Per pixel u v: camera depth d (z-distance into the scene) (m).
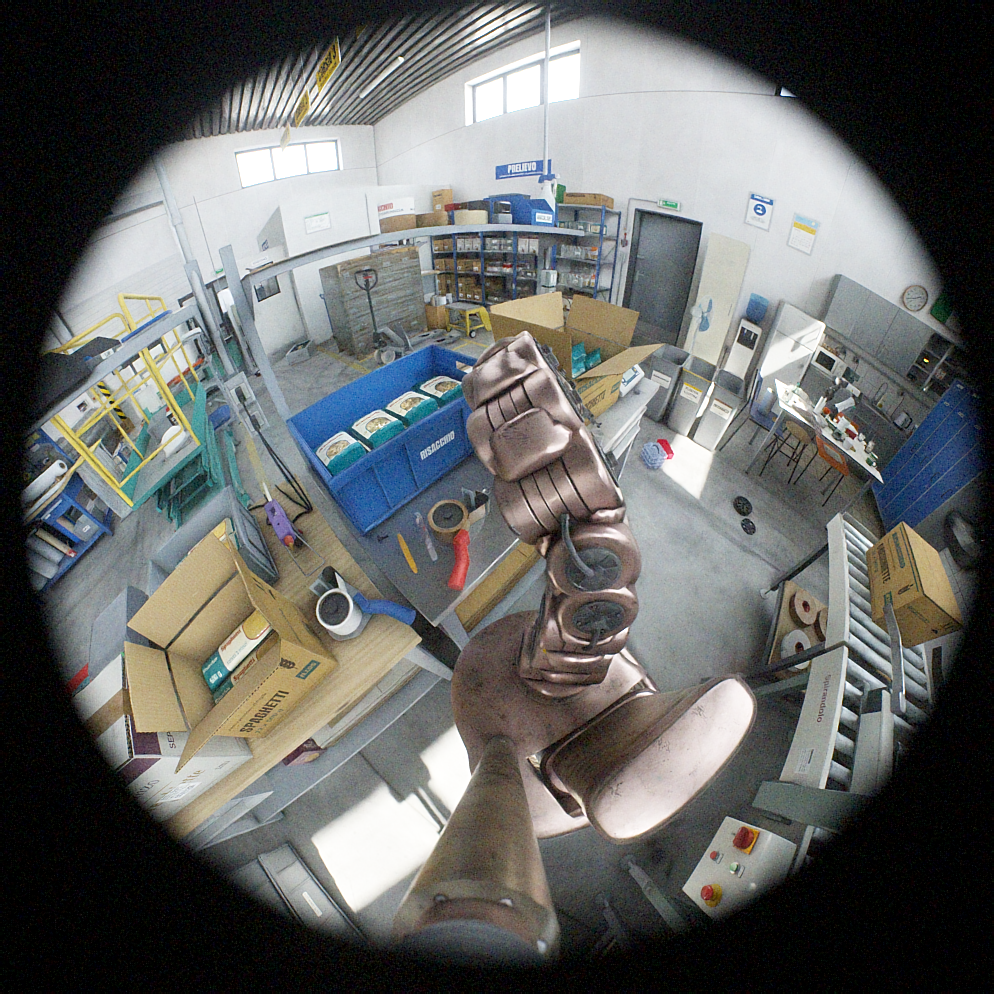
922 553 0.368
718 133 1.208
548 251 1.170
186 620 0.314
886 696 0.244
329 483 0.558
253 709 0.312
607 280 3.754
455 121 2.695
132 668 0.169
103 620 0.256
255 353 0.565
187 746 0.157
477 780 0.152
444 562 0.686
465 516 0.698
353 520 0.672
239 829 0.328
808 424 1.414
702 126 1.247
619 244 3.219
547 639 0.331
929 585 0.290
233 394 0.532
